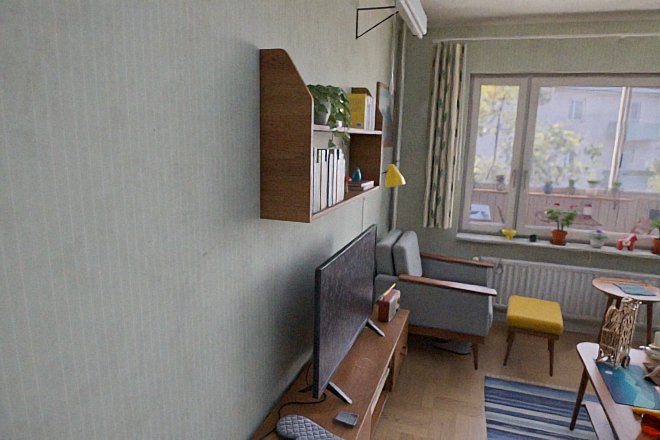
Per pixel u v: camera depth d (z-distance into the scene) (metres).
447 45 3.427
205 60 1.125
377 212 3.344
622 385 1.818
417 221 3.772
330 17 1.978
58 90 0.737
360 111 2.142
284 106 1.391
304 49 1.730
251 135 1.392
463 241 3.670
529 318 2.810
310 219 1.440
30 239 0.714
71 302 0.802
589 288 3.331
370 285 2.397
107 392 0.905
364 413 1.695
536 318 2.803
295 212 1.448
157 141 0.985
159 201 1.010
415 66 3.540
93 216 0.834
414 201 3.749
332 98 1.463
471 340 2.823
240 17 1.263
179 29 1.017
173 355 1.110
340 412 1.678
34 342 0.736
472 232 3.709
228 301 1.349
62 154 0.757
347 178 2.065
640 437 1.490
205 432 1.286
